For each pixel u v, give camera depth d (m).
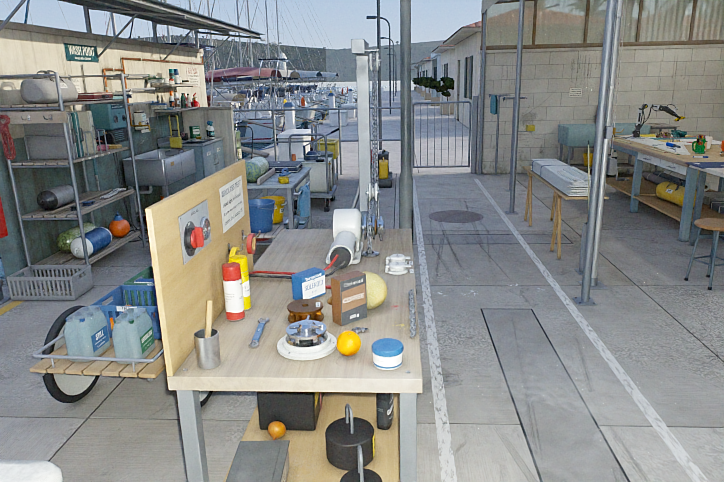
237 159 9.052
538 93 9.432
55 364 2.663
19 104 4.602
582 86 9.362
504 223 6.537
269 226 4.826
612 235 5.956
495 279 4.746
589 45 9.211
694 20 9.022
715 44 9.058
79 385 3.052
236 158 8.610
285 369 1.672
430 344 3.617
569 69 9.301
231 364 1.709
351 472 1.981
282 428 2.315
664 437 2.645
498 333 3.749
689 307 4.095
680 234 5.698
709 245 5.540
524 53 9.273
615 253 5.359
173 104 7.584
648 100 9.363
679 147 6.425
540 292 4.440
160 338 2.895
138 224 6.870
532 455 2.539
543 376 3.202
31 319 4.143
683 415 2.811
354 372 1.646
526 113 9.531
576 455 2.533
